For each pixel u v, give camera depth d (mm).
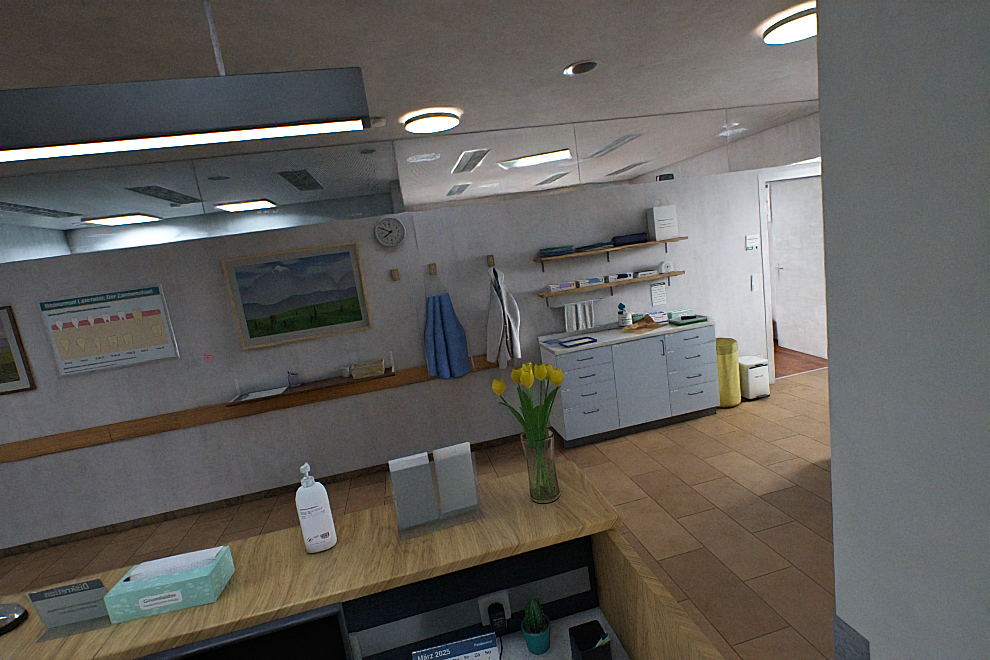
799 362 5588
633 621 1136
